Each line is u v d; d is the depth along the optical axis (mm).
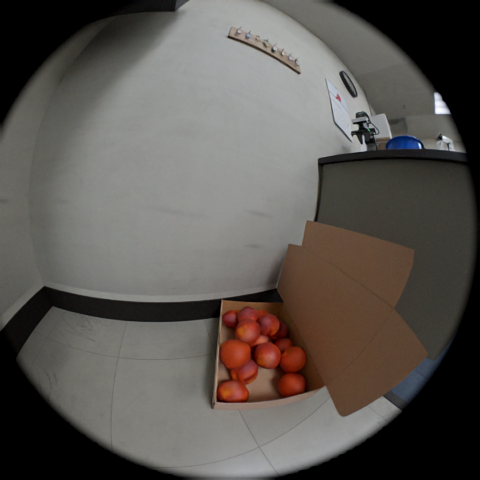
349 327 159
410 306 134
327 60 418
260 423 103
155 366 229
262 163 419
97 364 150
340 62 483
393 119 837
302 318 324
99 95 172
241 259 468
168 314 407
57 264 226
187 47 206
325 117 492
